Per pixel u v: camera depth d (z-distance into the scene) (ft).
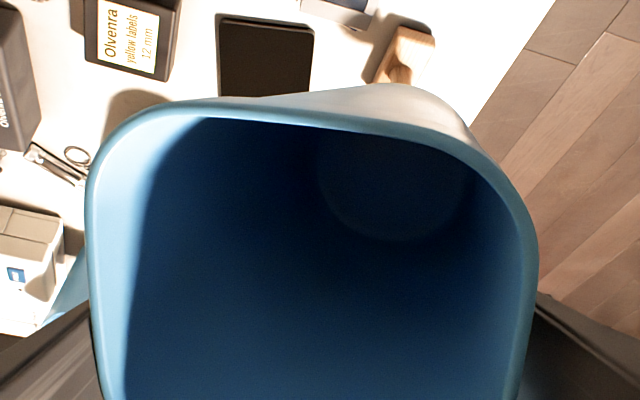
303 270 0.511
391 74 1.427
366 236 0.592
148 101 1.629
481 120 4.936
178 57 1.508
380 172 0.570
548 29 4.239
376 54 1.468
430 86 1.536
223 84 1.538
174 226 0.355
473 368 0.345
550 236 6.104
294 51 1.446
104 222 0.291
